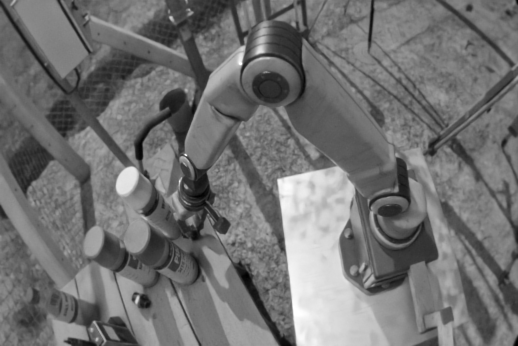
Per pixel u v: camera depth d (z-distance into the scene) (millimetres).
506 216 1143
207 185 519
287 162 1633
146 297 623
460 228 1211
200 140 391
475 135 1424
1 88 1099
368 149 333
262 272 1370
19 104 1245
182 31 1510
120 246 507
